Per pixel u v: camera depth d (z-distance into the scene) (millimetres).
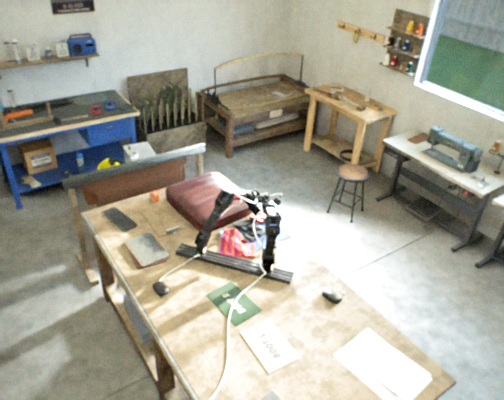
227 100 6081
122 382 3187
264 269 2890
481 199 4367
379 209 5119
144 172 3891
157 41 5474
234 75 6356
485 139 4533
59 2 4667
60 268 4078
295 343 2498
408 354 2479
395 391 2288
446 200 4785
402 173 5175
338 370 2372
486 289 4151
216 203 2964
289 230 4714
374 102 5477
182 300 2712
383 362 2426
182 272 2907
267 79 6727
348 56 5727
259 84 6688
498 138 4420
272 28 6331
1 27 4489
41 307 3699
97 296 3829
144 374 3248
